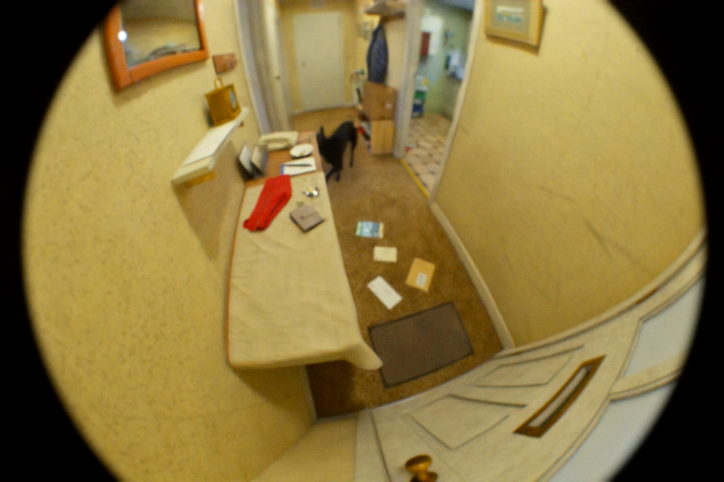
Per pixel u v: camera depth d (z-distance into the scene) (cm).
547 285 71.6
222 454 17.7
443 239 157.7
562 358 38.7
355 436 50.2
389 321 118.2
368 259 145.8
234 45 51.7
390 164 220.9
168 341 21.1
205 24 24.9
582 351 30.8
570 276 57.8
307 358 38.7
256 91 135.6
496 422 29.4
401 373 99.1
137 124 16.2
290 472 25.3
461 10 164.3
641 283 21.5
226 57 45.5
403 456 29.6
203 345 30.5
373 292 130.7
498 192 96.6
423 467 18.5
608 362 15.9
